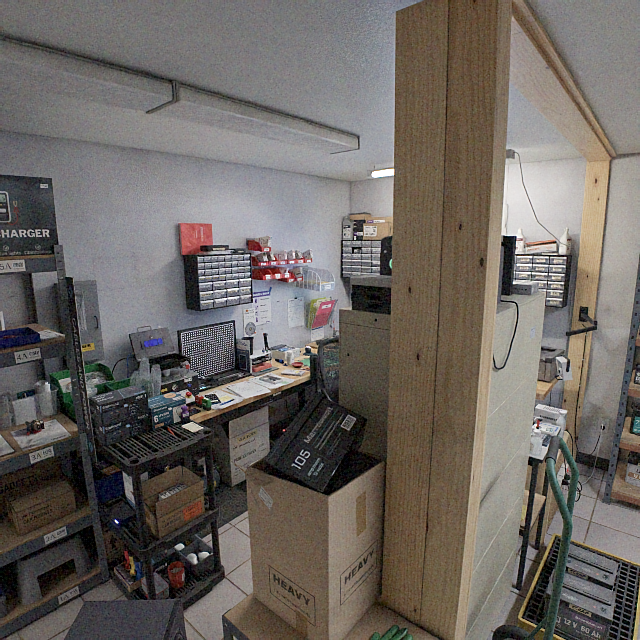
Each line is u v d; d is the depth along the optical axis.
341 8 1.053
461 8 0.899
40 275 2.318
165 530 1.932
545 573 2.059
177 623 1.587
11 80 1.265
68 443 1.974
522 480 1.919
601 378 3.143
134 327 2.790
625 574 2.031
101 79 1.329
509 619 1.943
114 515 2.059
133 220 2.696
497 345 1.330
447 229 1.007
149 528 1.966
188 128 2.208
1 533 1.905
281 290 3.818
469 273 0.988
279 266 3.762
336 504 1.074
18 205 1.717
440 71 0.951
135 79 1.414
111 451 1.875
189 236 2.992
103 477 2.230
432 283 1.051
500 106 0.915
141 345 2.712
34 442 1.912
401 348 1.140
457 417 1.065
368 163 3.336
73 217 2.414
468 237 0.976
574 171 3.051
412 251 1.073
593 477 3.122
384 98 1.769
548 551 2.206
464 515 1.092
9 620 1.832
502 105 0.925
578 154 2.894
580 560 1.896
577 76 1.479
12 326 2.227
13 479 2.056
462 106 0.936
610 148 2.587
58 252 1.843
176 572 2.074
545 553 2.192
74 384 1.965
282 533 1.188
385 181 4.119
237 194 3.310
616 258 2.963
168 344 2.856
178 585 2.064
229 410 2.660
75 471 2.383
